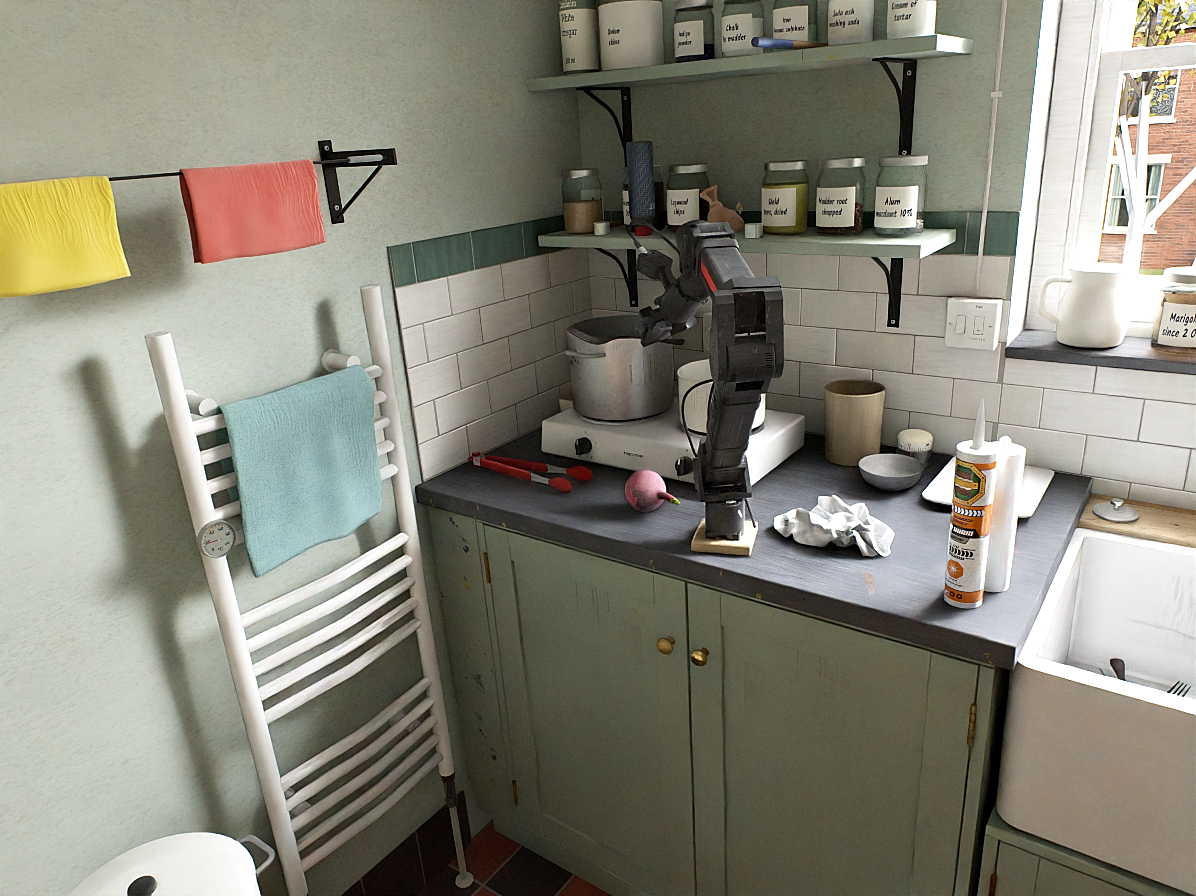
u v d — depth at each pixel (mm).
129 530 1222
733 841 1491
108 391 1168
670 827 1565
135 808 1298
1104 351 1430
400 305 1547
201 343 1264
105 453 1178
